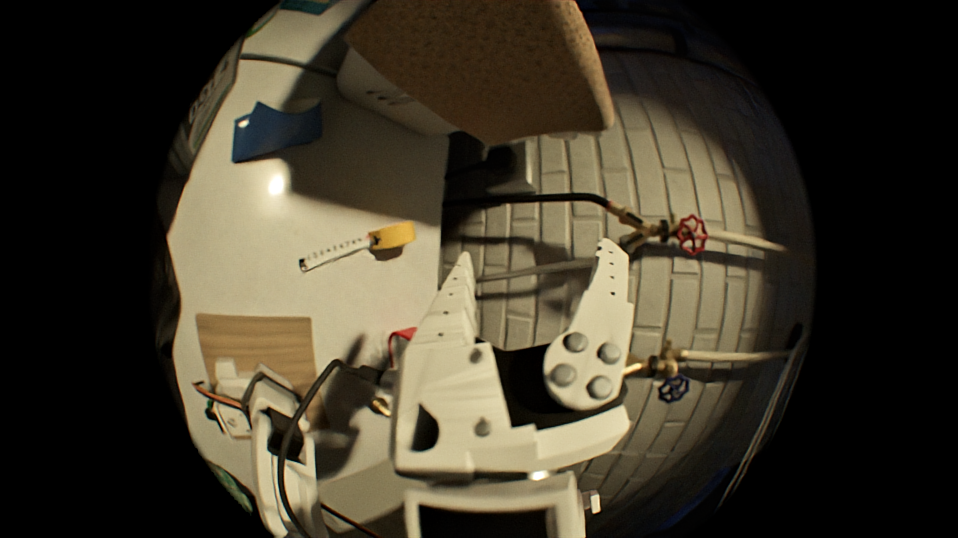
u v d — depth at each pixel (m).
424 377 0.053
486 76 0.126
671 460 0.216
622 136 0.355
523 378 0.053
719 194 0.224
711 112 0.176
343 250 0.246
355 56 0.120
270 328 0.151
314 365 0.197
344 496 0.321
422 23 0.065
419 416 0.050
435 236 0.395
